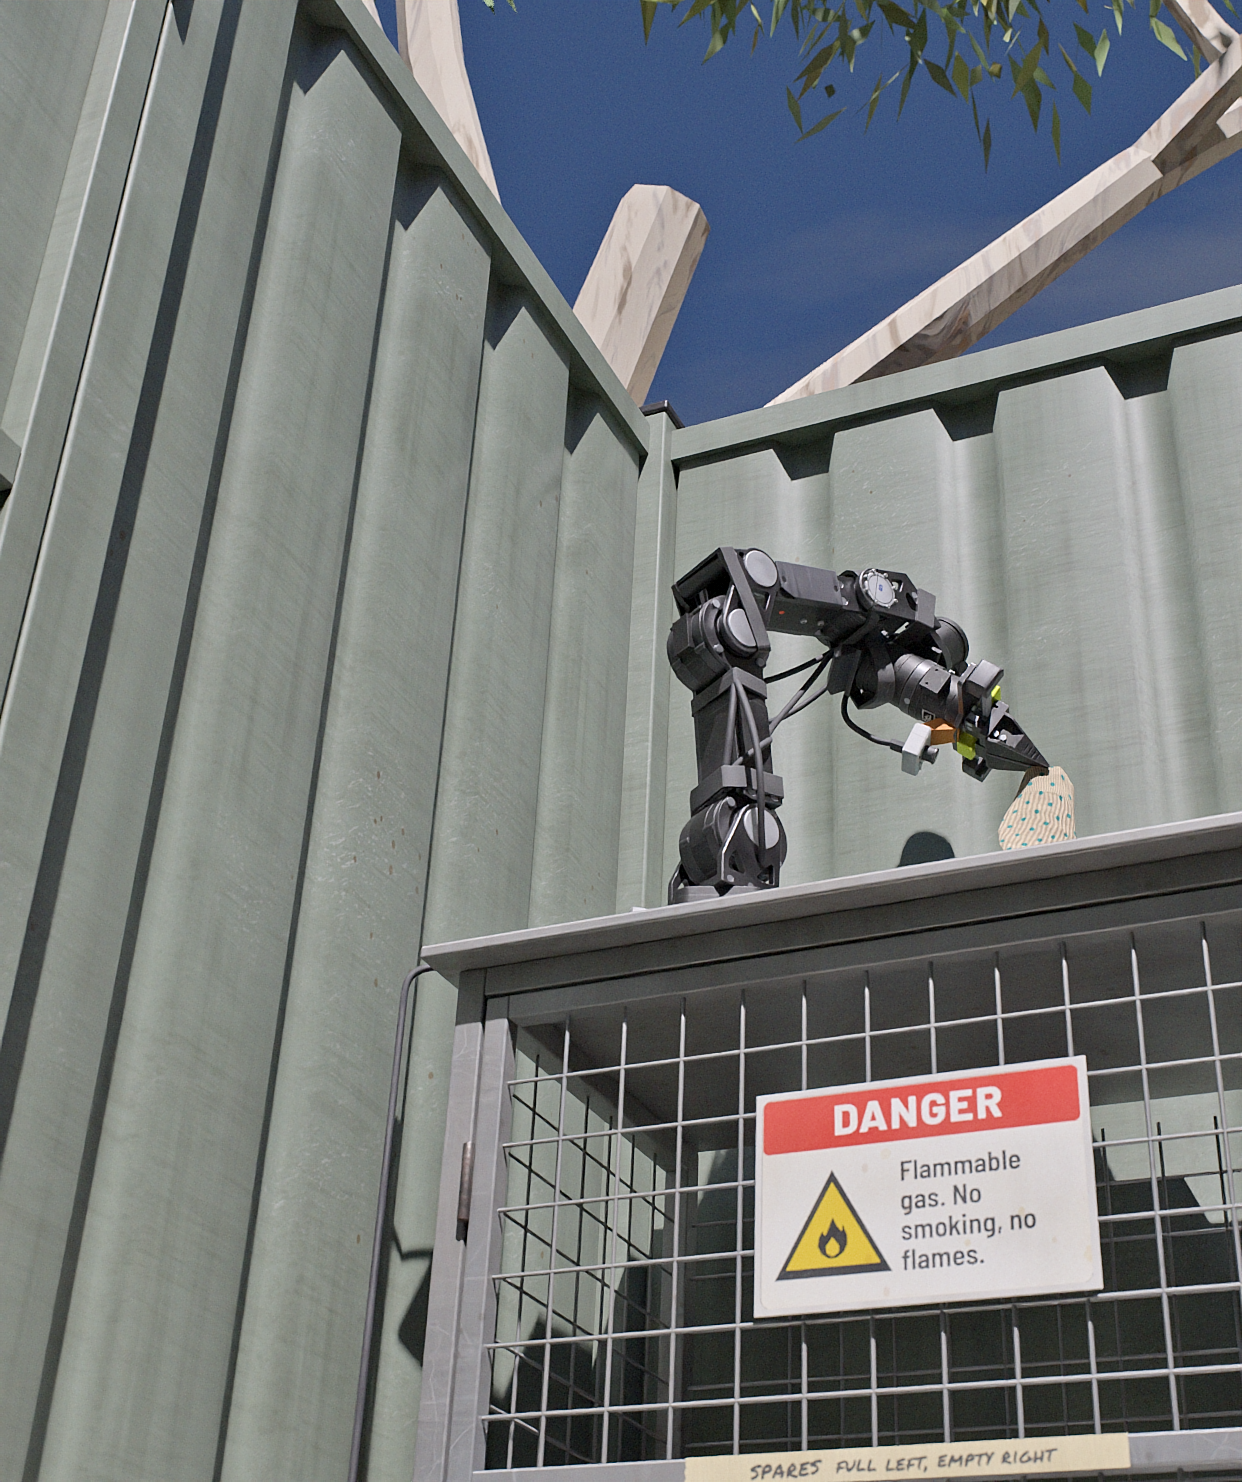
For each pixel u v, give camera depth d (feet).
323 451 6.042
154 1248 4.664
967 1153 4.765
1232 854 4.864
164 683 5.107
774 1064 6.070
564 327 7.828
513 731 6.841
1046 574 7.406
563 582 7.620
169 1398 4.614
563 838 7.080
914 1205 4.757
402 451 6.513
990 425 7.943
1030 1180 4.671
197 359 5.519
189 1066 4.908
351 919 5.695
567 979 5.479
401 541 6.377
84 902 4.669
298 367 6.001
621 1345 6.522
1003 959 5.422
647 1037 5.952
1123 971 5.447
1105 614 7.219
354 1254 5.397
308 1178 5.291
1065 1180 4.638
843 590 6.679
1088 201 13.608
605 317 13.454
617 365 13.368
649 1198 6.890
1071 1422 5.757
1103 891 4.956
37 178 5.006
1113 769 6.907
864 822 7.212
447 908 6.307
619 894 7.380
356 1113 5.533
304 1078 5.424
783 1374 6.415
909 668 6.720
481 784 6.559
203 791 5.224
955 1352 6.165
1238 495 7.232
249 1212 5.015
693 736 7.711
